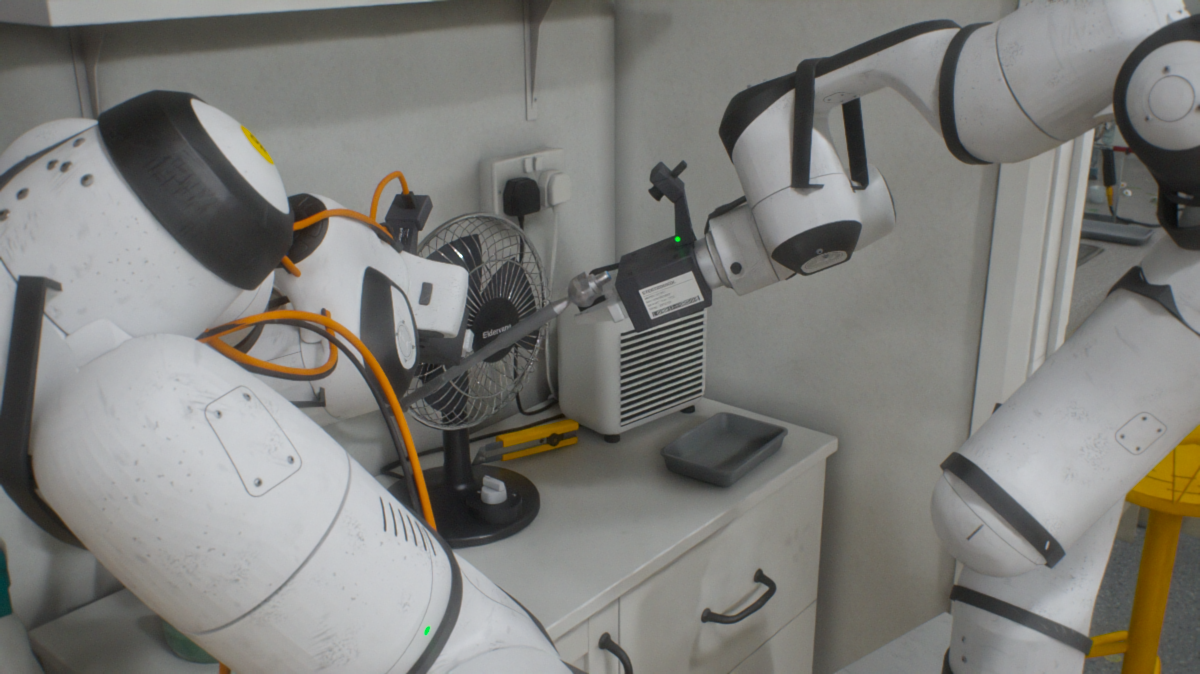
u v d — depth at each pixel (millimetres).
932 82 917
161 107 508
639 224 1865
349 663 521
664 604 1435
